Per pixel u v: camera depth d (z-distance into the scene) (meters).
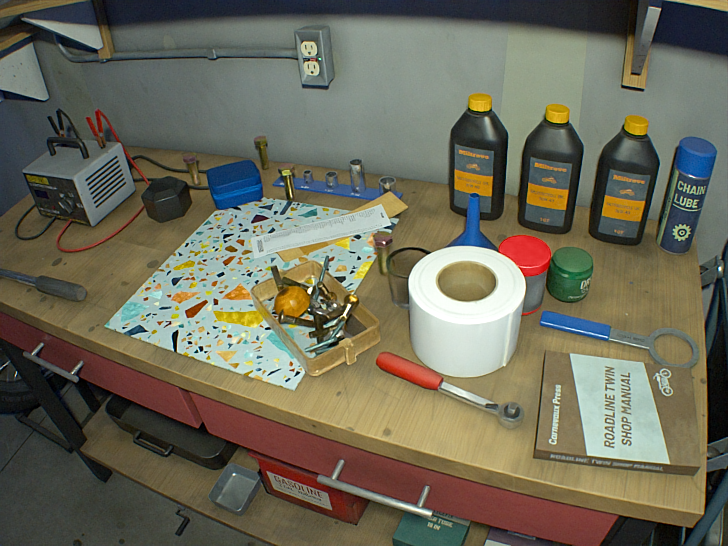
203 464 1.425
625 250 0.911
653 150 0.811
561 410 0.656
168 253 1.021
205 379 0.777
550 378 0.696
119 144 1.128
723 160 0.844
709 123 0.818
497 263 0.752
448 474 0.695
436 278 0.740
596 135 0.928
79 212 1.095
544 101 0.930
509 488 0.641
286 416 0.737
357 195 1.103
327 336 0.783
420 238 0.986
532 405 0.693
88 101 1.386
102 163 1.094
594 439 0.617
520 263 0.763
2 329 1.093
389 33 0.967
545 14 0.833
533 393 0.708
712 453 0.626
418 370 0.726
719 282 0.903
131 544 1.462
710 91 0.785
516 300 0.695
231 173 1.114
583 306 0.820
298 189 1.151
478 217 0.844
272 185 1.174
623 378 0.680
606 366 0.699
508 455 0.641
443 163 1.097
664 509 0.555
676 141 0.866
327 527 1.290
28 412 1.856
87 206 1.079
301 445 0.801
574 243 0.938
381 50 0.995
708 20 0.717
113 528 1.503
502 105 0.969
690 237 0.862
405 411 0.708
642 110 0.862
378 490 0.800
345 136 1.149
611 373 0.689
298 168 1.220
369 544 1.246
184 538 1.479
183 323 0.866
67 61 1.322
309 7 0.992
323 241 0.992
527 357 0.756
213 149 1.318
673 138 0.866
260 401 0.741
